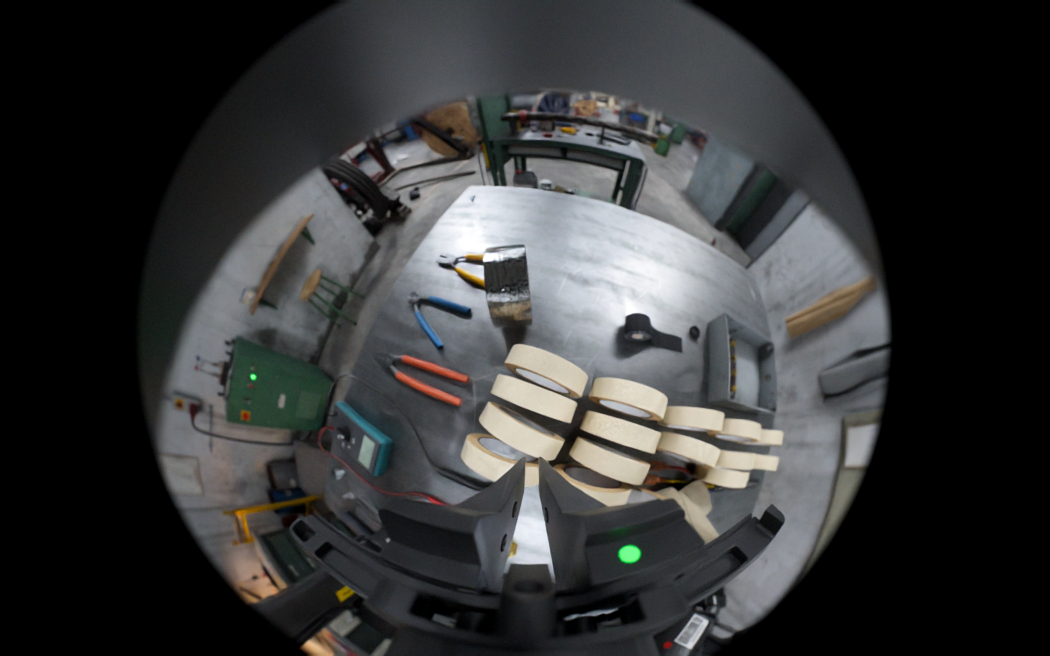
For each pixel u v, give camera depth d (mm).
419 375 326
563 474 193
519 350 226
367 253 1652
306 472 661
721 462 144
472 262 402
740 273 329
